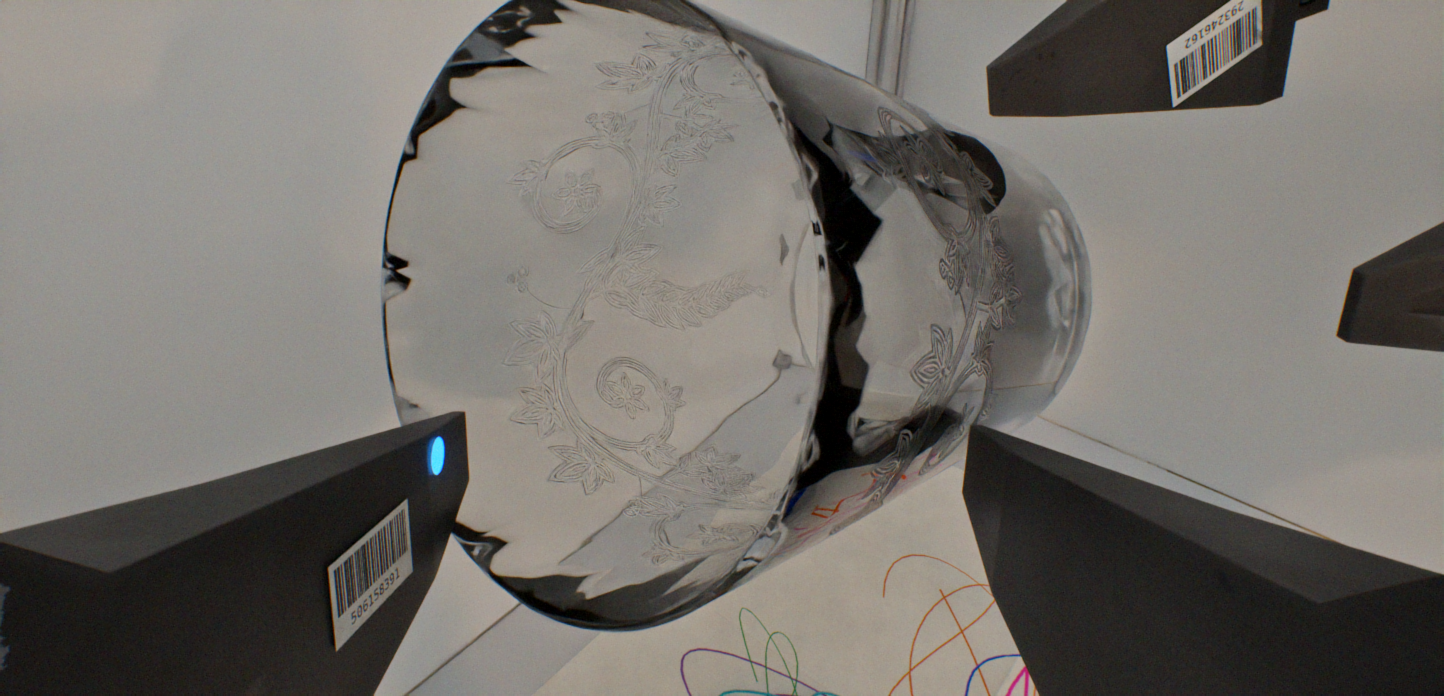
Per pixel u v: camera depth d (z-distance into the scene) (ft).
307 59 0.895
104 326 0.837
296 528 0.241
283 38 0.869
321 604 0.255
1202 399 1.714
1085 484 0.272
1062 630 0.280
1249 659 0.200
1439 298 0.317
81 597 0.174
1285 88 1.397
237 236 0.905
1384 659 0.167
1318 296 1.498
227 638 0.216
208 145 0.850
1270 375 1.608
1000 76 0.527
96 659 0.178
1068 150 1.672
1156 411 1.790
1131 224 1.655
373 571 0.282
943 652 1.449
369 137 0.982
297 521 0.241
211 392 0.944
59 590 0.169
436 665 1.414
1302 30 1.351
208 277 0.897
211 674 0.212
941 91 1.794
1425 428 1.483
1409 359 1.452
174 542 0.198
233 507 0.225
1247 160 1.477
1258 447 1.683
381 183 1.015
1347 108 1.357
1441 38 1.254
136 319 0.857
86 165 0.778
